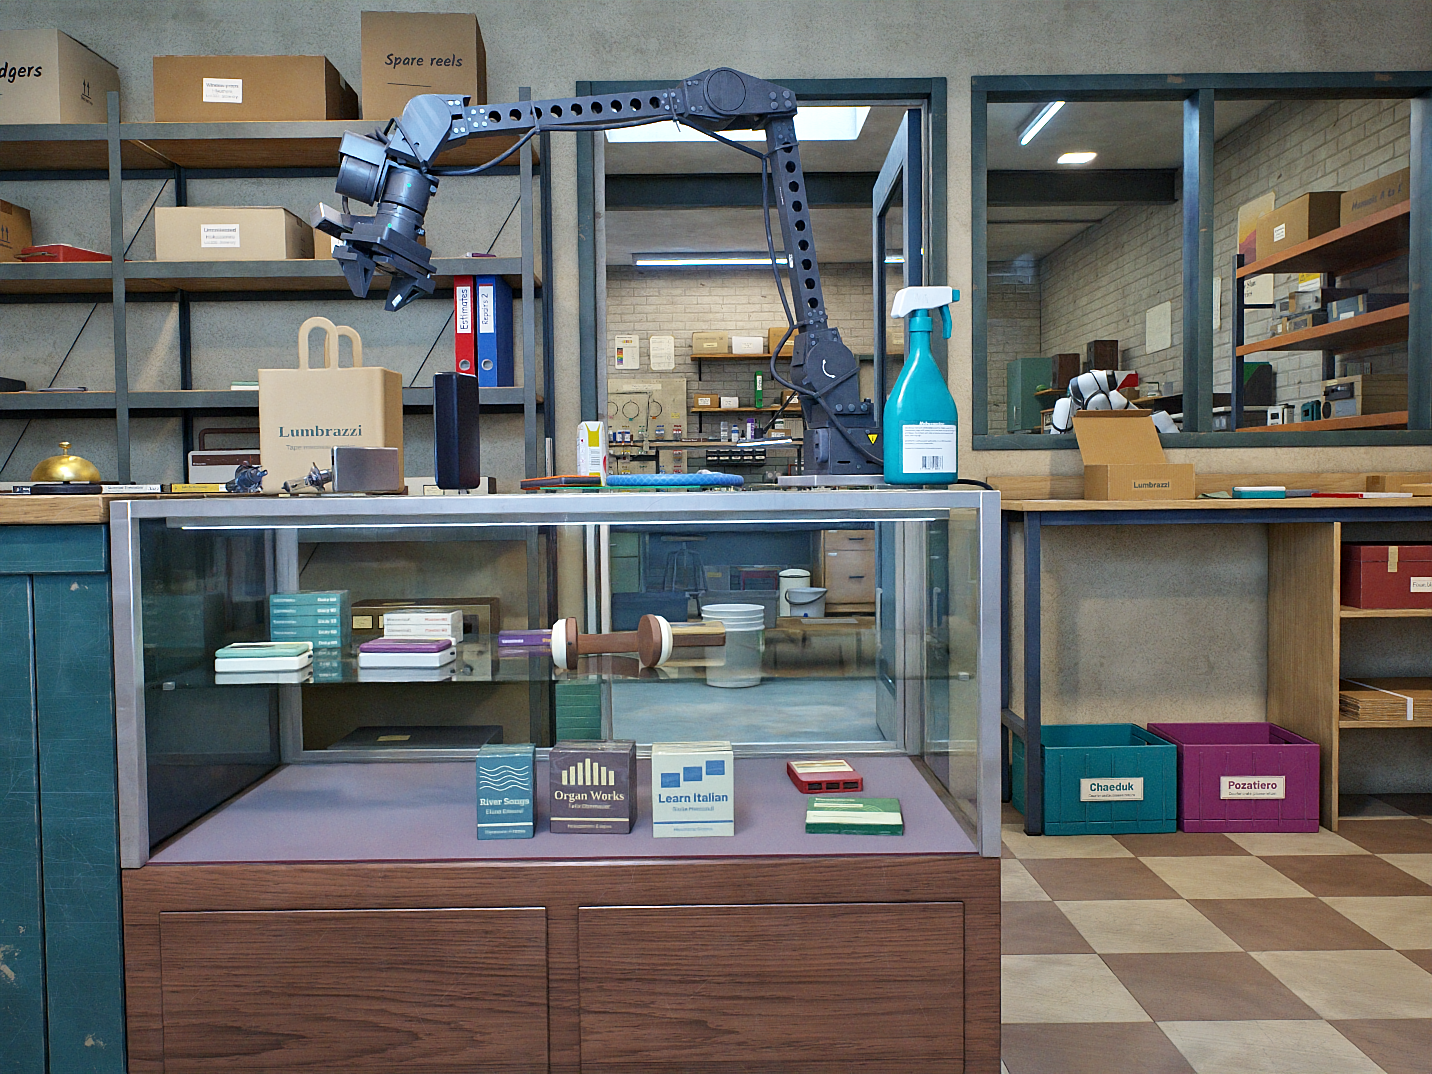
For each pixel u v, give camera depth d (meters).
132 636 1.507
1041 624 3.520
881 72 3.456
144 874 1.518
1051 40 3.454
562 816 1.634
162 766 1.656
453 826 1.676
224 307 3.474
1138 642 3.523
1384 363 5.132
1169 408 6.985
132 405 3.091
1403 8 3.455
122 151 3.268
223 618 1.871
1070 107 6.108
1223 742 3.446
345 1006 1.521
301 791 1.881
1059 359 9.060
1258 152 6.276
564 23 3.447
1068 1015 2.094
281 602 1.869
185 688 1.732
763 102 1.584
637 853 1.543
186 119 3.086
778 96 1.590
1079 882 2.788
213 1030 1.521
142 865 1.523
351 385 1.906
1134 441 3.375
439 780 1.941
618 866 1.520
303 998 1.520
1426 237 3.501
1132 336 8.143
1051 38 3.454
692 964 1.520
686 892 1.522
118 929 1.534
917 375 1.573
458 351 3.139
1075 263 9.369
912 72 3.456
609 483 1.780
